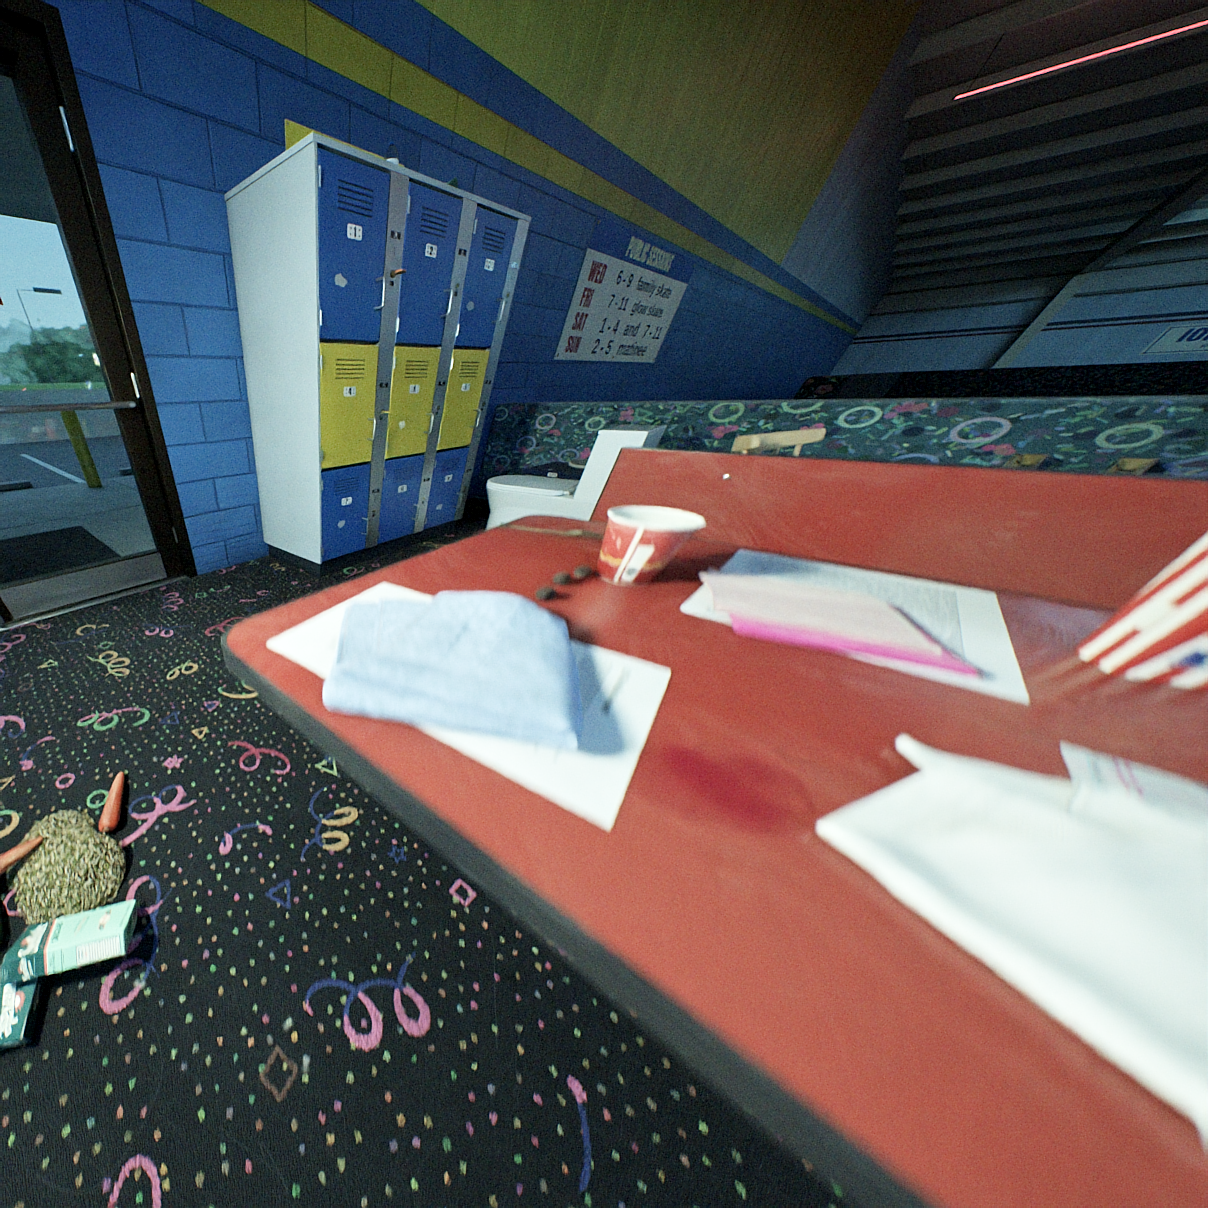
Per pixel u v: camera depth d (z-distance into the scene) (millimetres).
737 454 822
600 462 1825
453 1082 534
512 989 614
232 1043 573
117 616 1722
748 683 345
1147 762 264
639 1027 573
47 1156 492
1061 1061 152
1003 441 1575
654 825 238
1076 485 584
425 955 655
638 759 279
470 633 385
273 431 1754
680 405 2203
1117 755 269
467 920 696
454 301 1642
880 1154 135
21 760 1042
